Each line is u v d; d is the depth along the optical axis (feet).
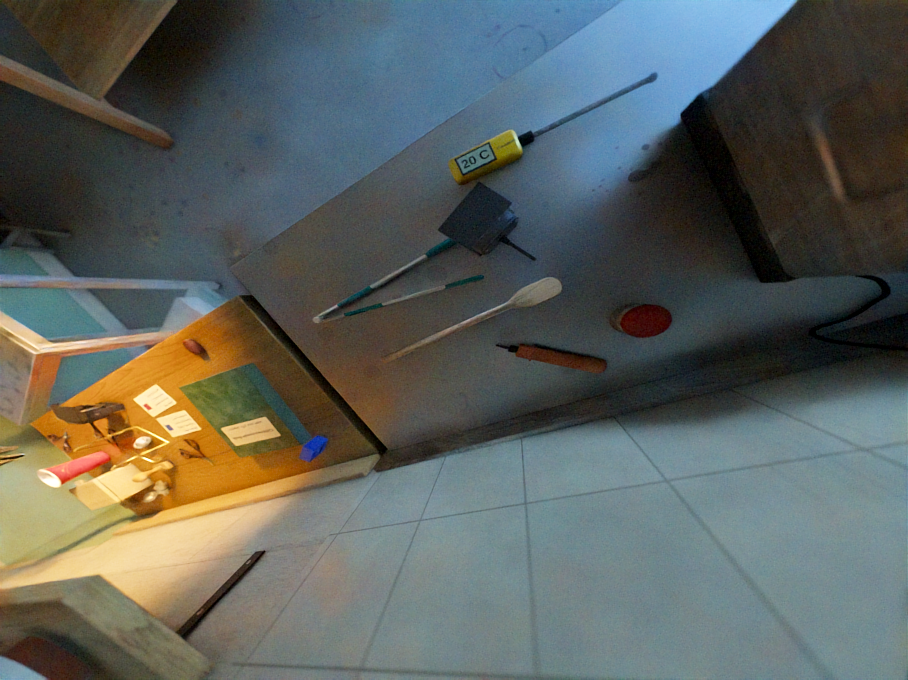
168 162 4.579
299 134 4.033
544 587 0.721
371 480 1.722
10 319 2.683
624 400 1.380
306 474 2.229
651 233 1.238
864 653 0.438
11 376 2.758
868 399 0.868
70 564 2.611
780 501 0.692
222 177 4.488
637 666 0.522
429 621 0.756
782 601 0.527
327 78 3.718
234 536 1.782
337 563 1.124
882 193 0.671
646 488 0.882
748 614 0.529
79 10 3.326
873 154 0.674
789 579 0.552
